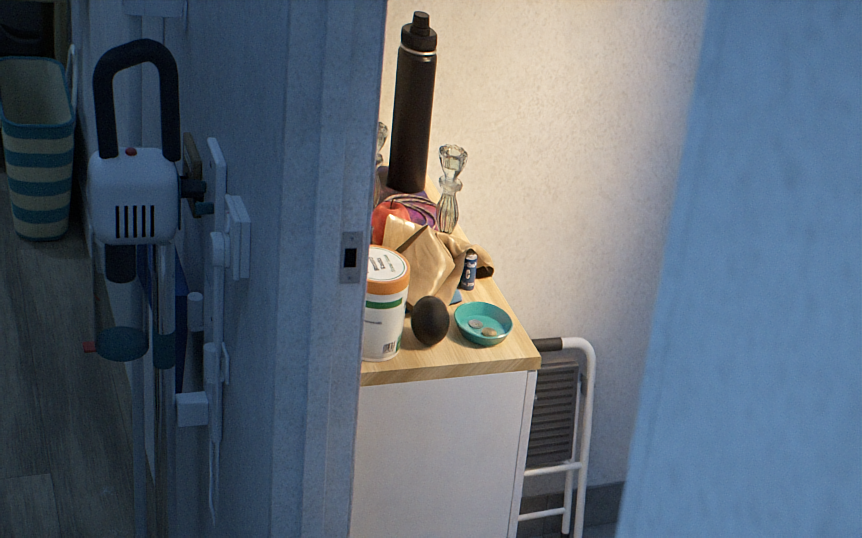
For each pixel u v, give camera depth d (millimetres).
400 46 2159
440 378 1874
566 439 2848
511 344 1971
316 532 1693
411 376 1840
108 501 2619
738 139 656
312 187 1484
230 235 1634
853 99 575
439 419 1906
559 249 2675
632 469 781
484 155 2464
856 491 503
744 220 657
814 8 594
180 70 1986
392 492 1912
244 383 1732
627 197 2723
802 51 604
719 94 667
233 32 1634
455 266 2028
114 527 2568
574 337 2784
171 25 2031
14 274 3117
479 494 2019
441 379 1876
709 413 702
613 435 3012
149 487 2694
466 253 2041
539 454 2812
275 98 1465
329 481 1683
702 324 700
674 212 714
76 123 3452
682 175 703
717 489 701
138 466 2206
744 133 651
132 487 2676
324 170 1472
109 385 2909
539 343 2721
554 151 2558
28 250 3216
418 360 1855
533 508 2947
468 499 2010
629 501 788
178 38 1983
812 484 626
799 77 608
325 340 1573
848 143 581
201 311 1887
